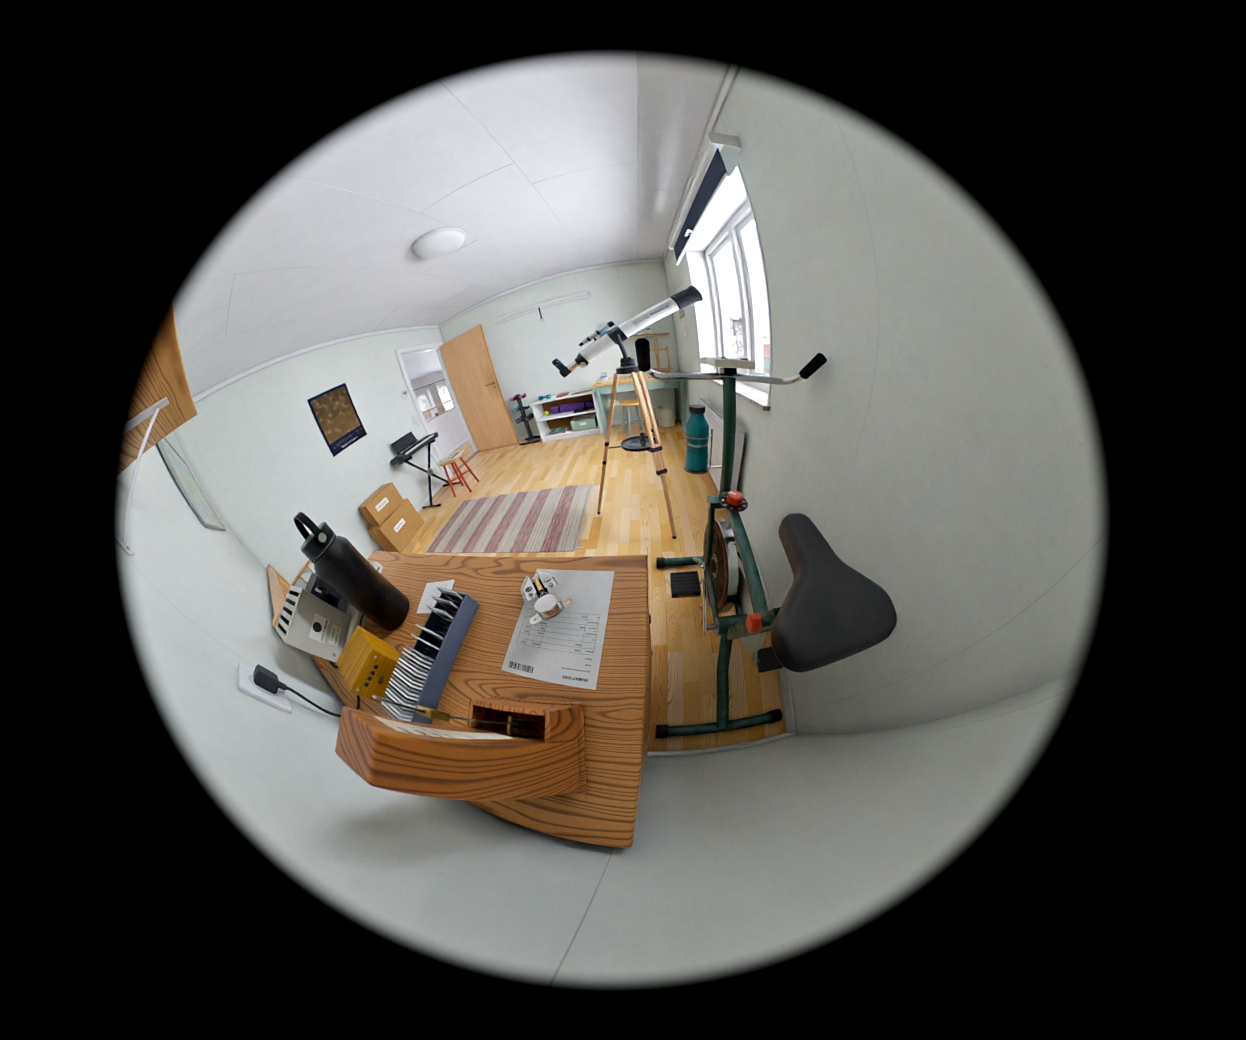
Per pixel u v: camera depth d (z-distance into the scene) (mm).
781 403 689
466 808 79
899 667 170
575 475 2240
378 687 159
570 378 2825
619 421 3237
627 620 281
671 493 1791
